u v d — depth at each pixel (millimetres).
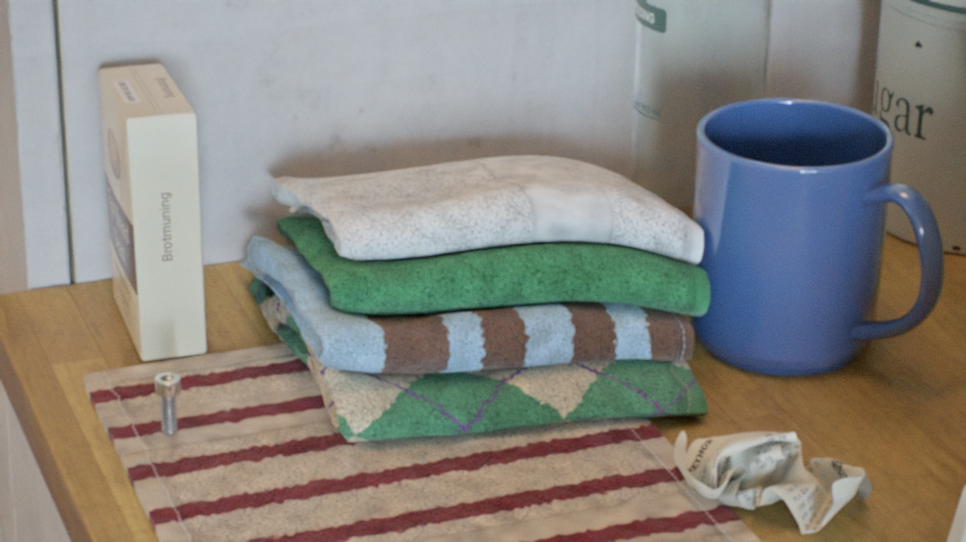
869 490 914
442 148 1128
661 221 999
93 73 1051
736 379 1010
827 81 1190
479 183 1018
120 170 996
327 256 983
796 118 1044
